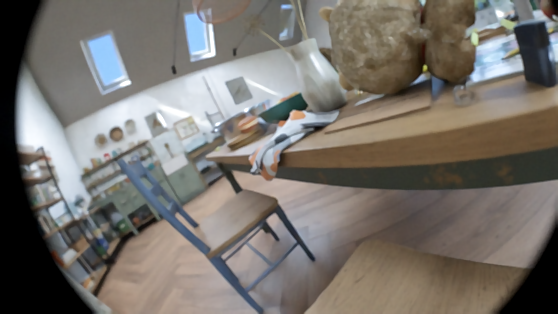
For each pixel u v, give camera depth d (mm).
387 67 232
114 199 2076
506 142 84
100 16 1850
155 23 2755
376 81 258
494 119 88
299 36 6318
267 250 1016
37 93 1274
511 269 105
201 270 981
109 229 2065
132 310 592
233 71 4718
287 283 704
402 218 781
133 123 2962
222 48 4322
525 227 299
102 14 1862
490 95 115
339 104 472
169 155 3337
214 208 2116
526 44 73
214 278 873
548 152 81
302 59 471
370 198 1077
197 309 627
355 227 902
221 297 702
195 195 3136
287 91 5722
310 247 905
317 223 1094
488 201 521
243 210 786
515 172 115
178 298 723
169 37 3141
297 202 1470
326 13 299
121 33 2315
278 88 5531
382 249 303
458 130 113
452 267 180
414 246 591
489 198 528
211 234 665
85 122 2286
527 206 348
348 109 393
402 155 160
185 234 508
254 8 4359
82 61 1909
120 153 2574
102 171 2309
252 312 572
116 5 1987
